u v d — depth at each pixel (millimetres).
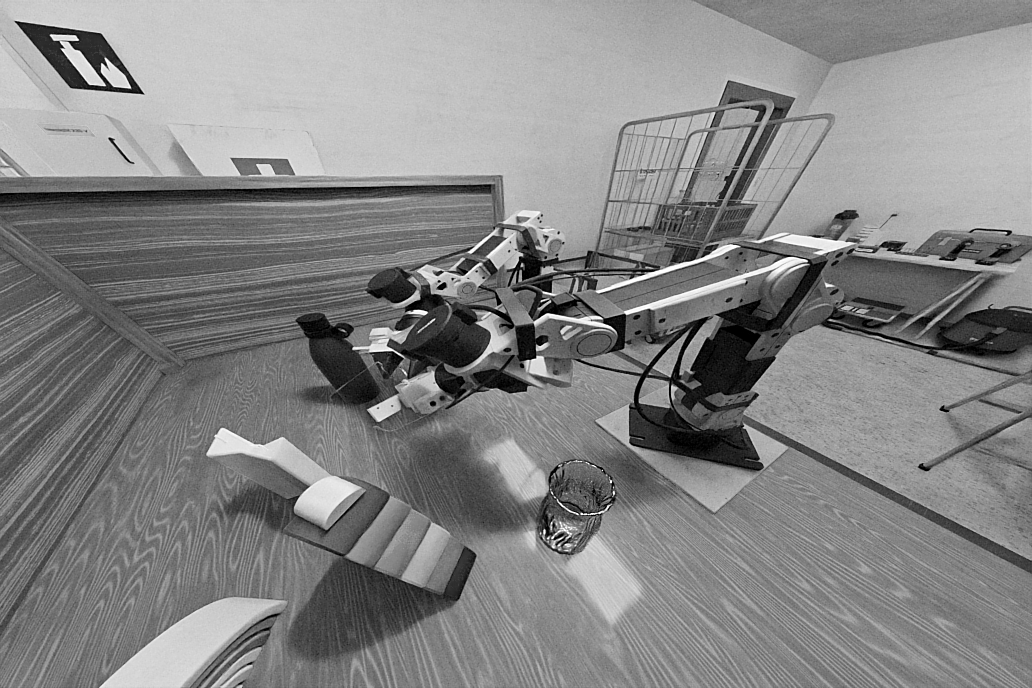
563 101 1490
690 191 1763
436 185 833
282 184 652
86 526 420
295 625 324
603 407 629
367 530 239
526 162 1592
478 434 565
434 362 338
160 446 547
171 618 331
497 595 346
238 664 281
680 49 1633
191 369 772
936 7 1585
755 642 309
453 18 1102
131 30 800
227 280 735
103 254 605
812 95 2488
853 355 2116
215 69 907
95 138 814
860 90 2326
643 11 1417
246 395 676
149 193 584
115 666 298
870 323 2467
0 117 728
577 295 278
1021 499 1167
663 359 2093
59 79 792
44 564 378
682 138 1983
